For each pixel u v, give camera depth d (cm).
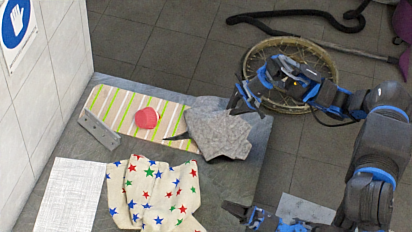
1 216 157.2
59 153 182.0
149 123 183.9
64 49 171.4
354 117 175.9
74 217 169.1
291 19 348.3
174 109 193.5
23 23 141.3
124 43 331.2
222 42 334.8
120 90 197.3
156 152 183.7
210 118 182.2
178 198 170.0
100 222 168.7
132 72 318.7
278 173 284.5
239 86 182.3
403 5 321.7
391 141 145.3
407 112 157.5
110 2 350.5
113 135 183.0
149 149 184.3
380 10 356.2
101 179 176.9
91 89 197.6
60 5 160.8
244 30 341.2
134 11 346.8
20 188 165.0
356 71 325.9
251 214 150.4
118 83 199.6
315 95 178.5
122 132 187.2
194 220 169.7
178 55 327.5
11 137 151.2
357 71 326.0
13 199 162.1
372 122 148.5
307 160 289.7
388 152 144.3
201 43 333.7
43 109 167.1
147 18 343.8
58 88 174.3
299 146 294.4
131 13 345.7
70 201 172.1
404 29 326.4
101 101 194.2
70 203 171.7
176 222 164.9
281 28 343.5
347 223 176.7
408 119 155.7
